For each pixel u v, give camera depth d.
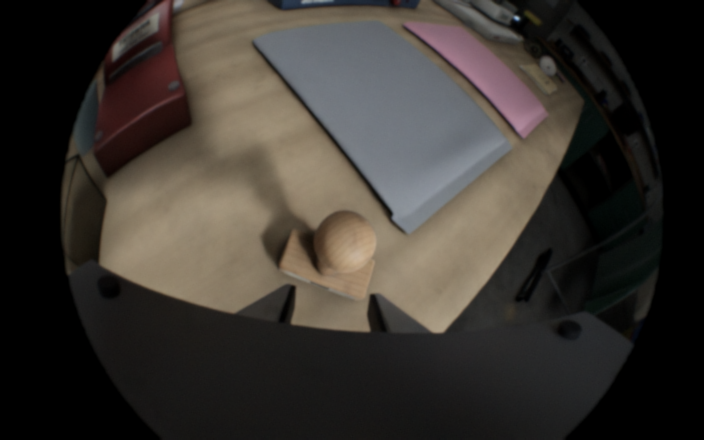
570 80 1.518
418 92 0.296
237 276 0.171
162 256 0.156
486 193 0.282
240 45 0.271
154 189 0.171
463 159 0.270
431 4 0.588
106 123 0.128
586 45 1.394
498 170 0.308
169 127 0.183
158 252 0.155
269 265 0.182
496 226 0.267
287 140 0.230
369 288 0.198
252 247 0.183
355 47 0.304
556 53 1.512
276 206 0.202
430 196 0.242
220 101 0.226
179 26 0.264
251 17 0.308
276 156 0.220
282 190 0.209
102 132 0.124
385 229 0.223
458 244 0.240
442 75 0.337
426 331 0.076
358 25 0.339
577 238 1.858
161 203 0.170
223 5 0.315
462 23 0.580
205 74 0.235
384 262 0.211
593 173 2.158
